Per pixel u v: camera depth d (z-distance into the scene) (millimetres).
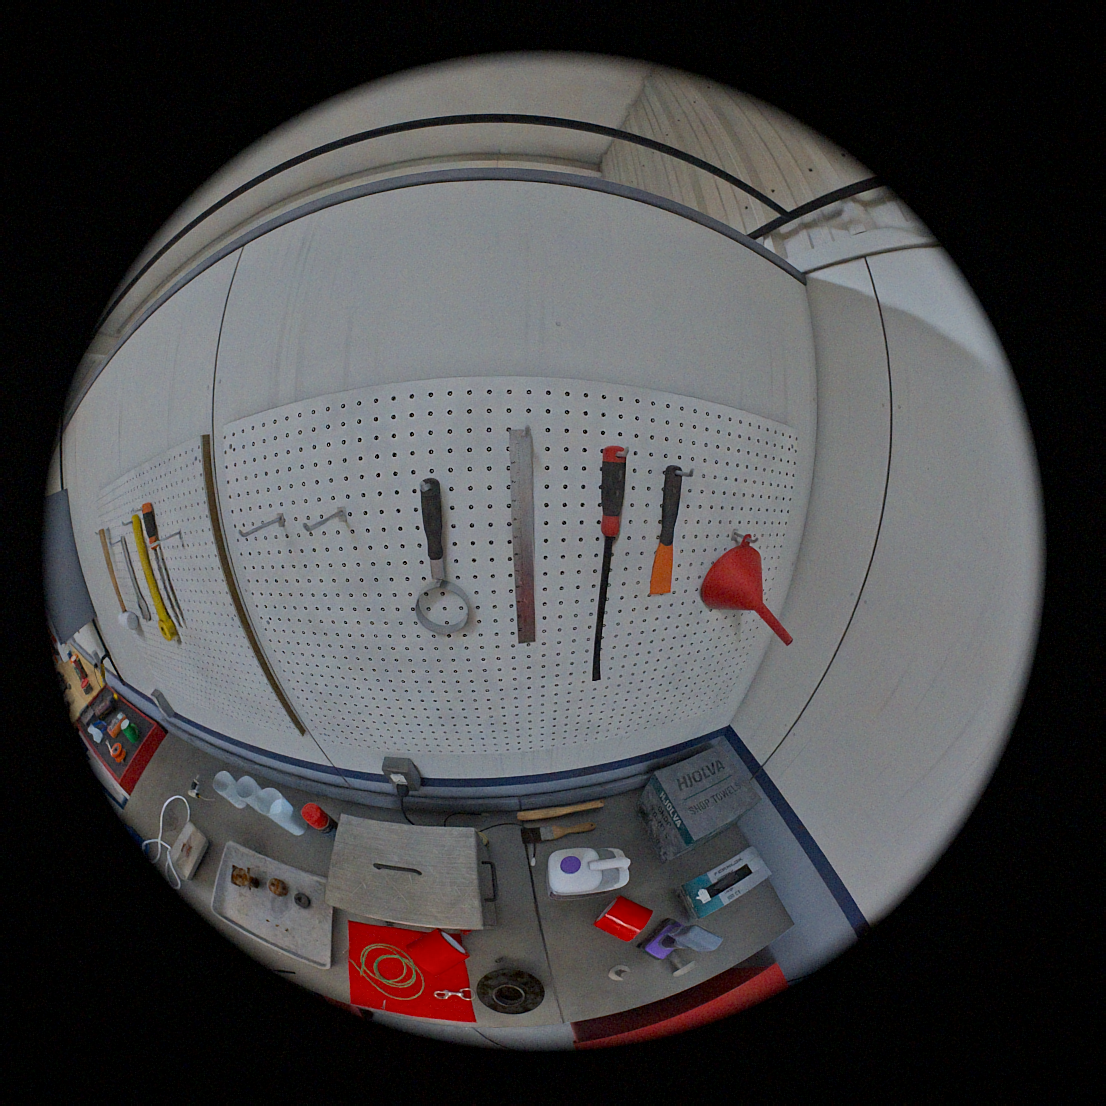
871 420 318
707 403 394
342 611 413
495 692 510
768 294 351
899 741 208
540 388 358
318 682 450
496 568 431
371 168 692
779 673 607
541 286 325
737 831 525
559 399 366
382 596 416
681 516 451
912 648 243
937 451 180
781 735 550
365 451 346
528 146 785
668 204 264
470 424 360
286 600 389
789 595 600
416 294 301
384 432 343
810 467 497
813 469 500
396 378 342
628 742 680
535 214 271
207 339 213
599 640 478
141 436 207
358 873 282
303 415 308
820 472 483
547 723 561
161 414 220
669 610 509
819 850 259
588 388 366
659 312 358
